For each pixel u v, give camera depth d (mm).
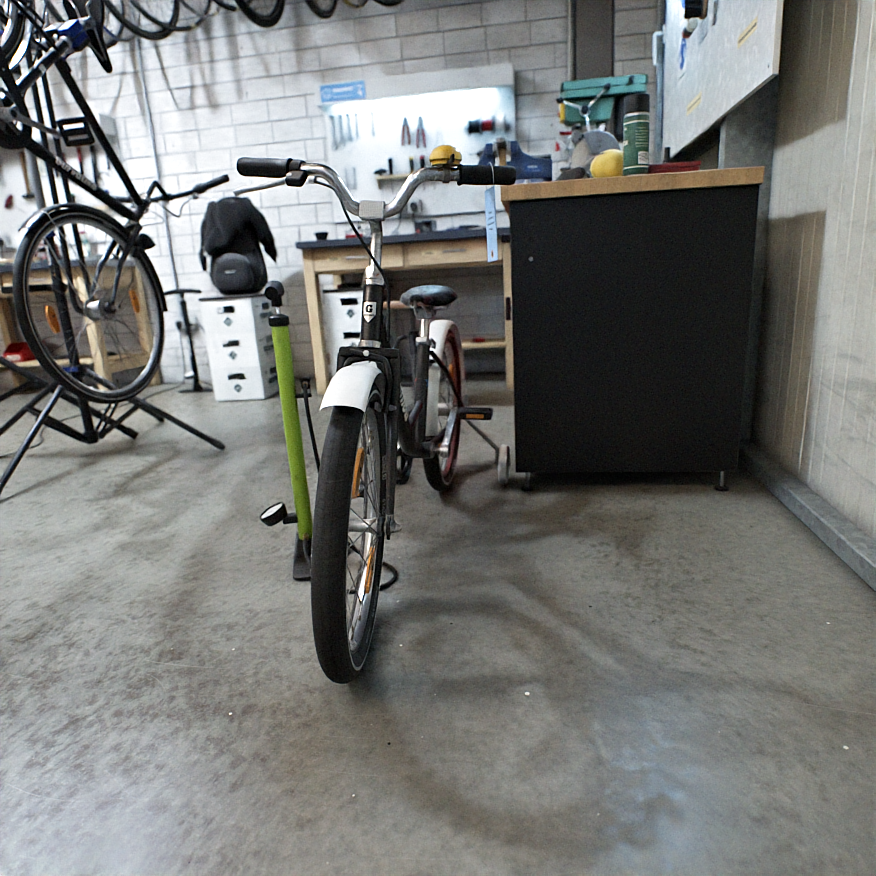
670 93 2335
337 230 3789
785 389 1704
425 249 3178
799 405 1614
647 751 808
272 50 3546
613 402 1676
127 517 1766
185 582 1353
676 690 921
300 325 4000
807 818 693
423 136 3516
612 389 1666
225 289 3380
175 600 1277
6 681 1031
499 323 3801
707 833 684
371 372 908
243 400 3468
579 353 1652
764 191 1784
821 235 1469
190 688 991
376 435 1120
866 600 1124
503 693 939
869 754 776
